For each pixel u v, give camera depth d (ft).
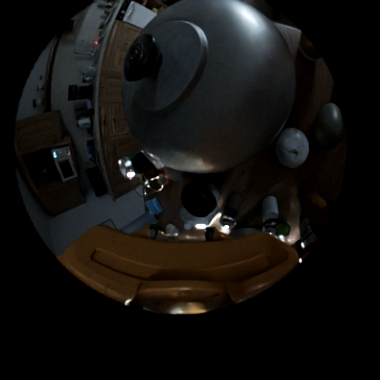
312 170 0.324
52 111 2.227
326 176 0.236
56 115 2.222
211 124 0.242
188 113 0.265
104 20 2.051
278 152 0.397
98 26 2.085
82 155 4.425
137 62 0.205
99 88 2.928
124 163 0.808
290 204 0.435
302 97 0.305
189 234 1.199
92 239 0.166
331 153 0.208
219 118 0.227
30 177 1.319
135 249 0.193
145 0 1.809
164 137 0.339
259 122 0.192
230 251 0.191
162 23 0.220
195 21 0.167
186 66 0.215
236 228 0.749
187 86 0.231
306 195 0.295
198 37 0.173
